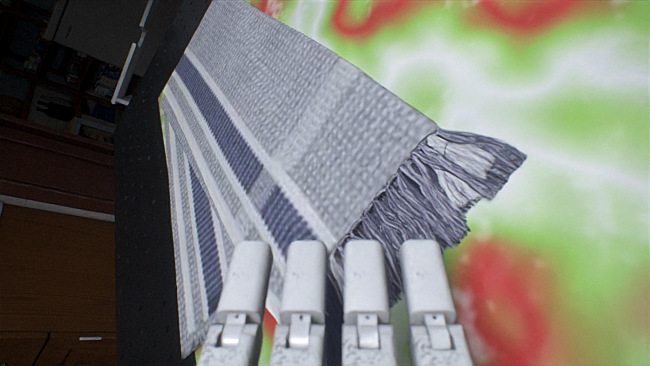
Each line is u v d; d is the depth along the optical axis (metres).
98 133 3.598
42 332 1.071
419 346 0.104
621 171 0.124
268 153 0.259
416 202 0.173
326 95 0.238
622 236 0.119
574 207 0.131
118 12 2.977
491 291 0.144
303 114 0.250
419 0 0.208
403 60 0.206
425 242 0.132
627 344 0.112
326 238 0.208
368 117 0.207
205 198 0.322
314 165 0.230
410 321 0.117
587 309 0.121
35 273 1.170
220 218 0.288
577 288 0.125
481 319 0.144
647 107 0.123
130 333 0.381
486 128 0.162
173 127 0.409
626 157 0.124
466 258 0.154
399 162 0.185
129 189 0.496
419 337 0.106
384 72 0.214
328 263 0.205
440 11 0.196
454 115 0.175
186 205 0.345
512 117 0.155
